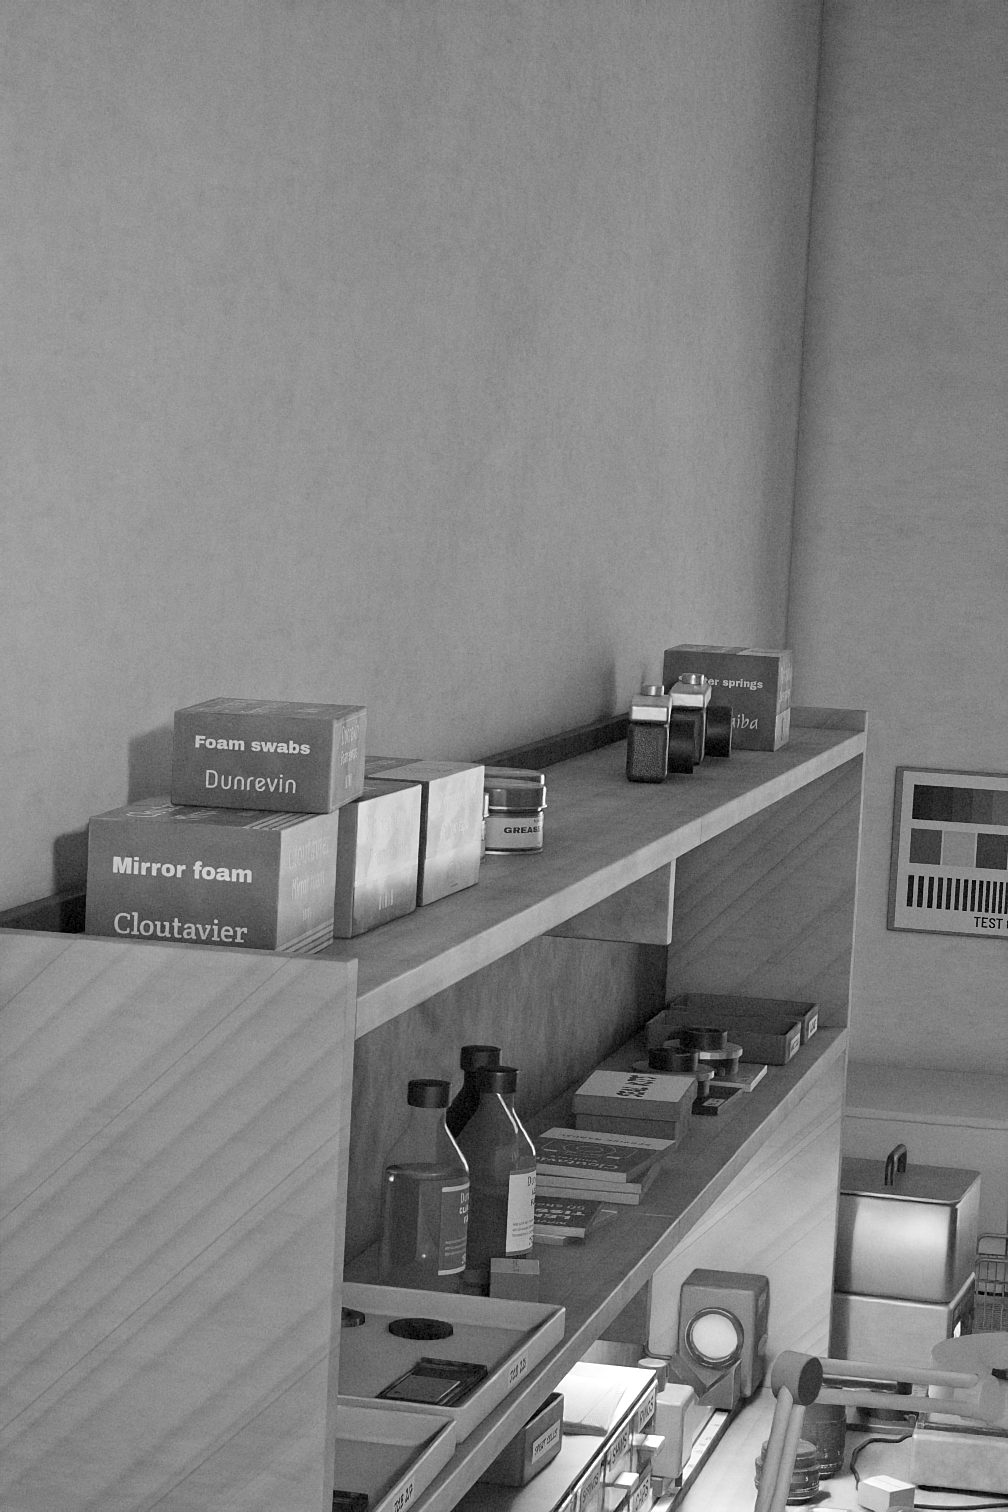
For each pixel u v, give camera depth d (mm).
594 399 3186
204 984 1699
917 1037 4466
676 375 3579
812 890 3632
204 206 2054
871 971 4473
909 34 4372
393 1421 2023
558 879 2217
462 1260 2370
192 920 1757
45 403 1821
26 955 1719
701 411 3737
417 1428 2020
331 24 2283
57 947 1715
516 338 2864
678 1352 3606
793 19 4163
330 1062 1688
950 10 4358
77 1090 1718
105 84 1876
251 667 2209
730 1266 3683
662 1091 2971
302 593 2309
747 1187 3672
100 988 1712
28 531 1810
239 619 2177
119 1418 1727
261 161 2156
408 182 2499
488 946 1976
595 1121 2939
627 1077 3029
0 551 1774
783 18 4090
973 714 4419
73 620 1885
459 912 2036
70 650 1884
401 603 2562
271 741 1825
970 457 4395
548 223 2950
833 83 4398
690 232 3600
